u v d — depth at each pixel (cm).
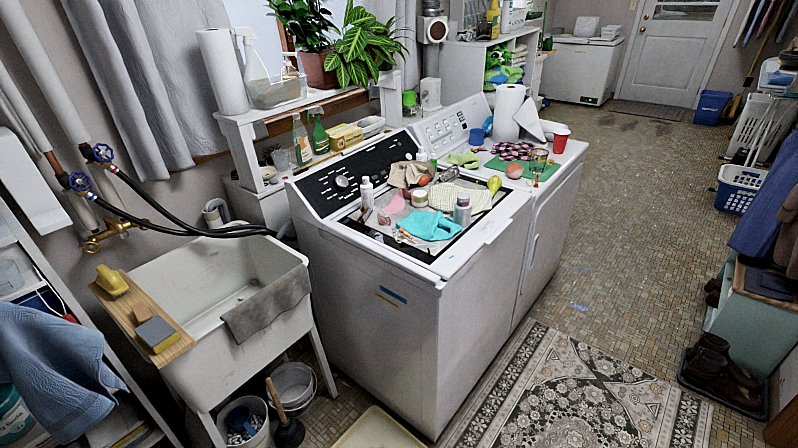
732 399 169.9
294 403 167.0
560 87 540.3
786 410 149.9
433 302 114.5
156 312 115.4
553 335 207.0
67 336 82.8
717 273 242.8
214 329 113.4
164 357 101.4
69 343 83.1
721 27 450.5
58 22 111.2
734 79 464.1
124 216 127.3
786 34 420.4
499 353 199.8
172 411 174.9
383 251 121.3
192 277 152.0
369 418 173.3
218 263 159.1
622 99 550.3
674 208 307.5
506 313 181.0
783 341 169.2
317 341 158.5
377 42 167.5
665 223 290.7
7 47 105.1
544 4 520.2
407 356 140.6
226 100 135.6
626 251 264.9
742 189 282.0
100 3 112.5
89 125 124.7
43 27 109.2
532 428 166.4
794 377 158.1
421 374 140.0
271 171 165.3
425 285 113.1
